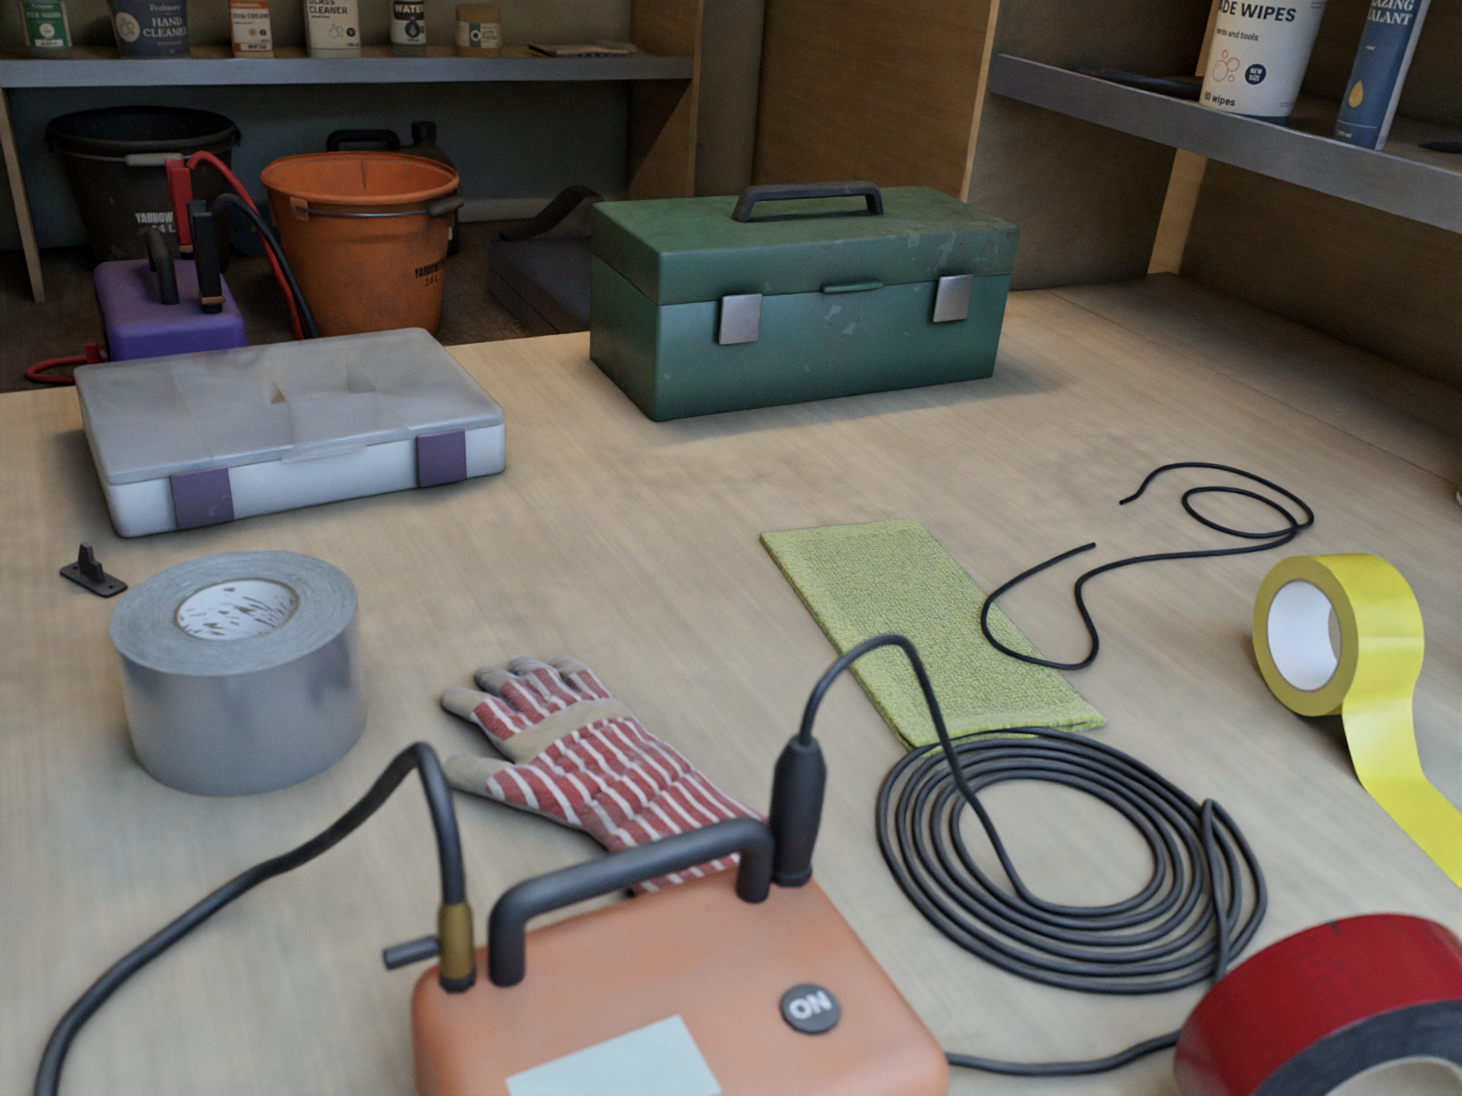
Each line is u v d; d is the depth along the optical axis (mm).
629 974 536
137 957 626
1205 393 1442
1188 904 713
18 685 824
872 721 853
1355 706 843
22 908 660
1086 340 1577
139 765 764
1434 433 1382
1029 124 1615
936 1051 519
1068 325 1624
